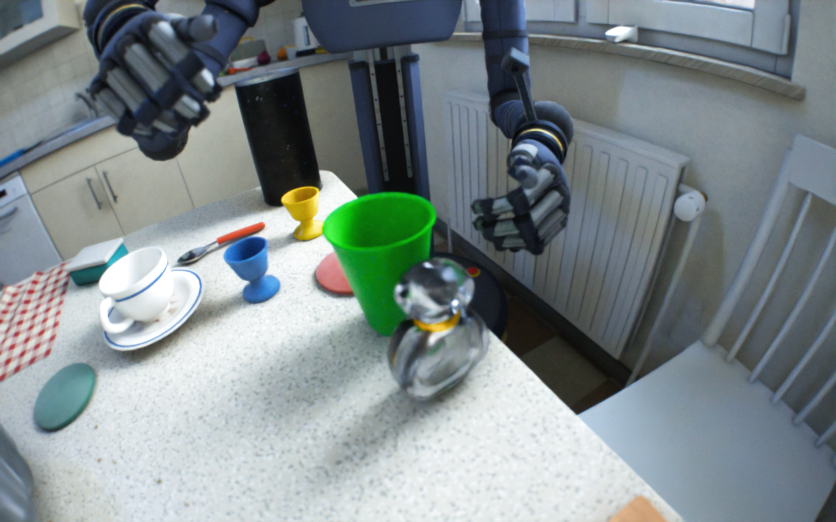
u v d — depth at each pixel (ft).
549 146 1.235
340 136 6.030
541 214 0.970
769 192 1.662
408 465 0.707
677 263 2.490
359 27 1.823
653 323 2.868
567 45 2.538
